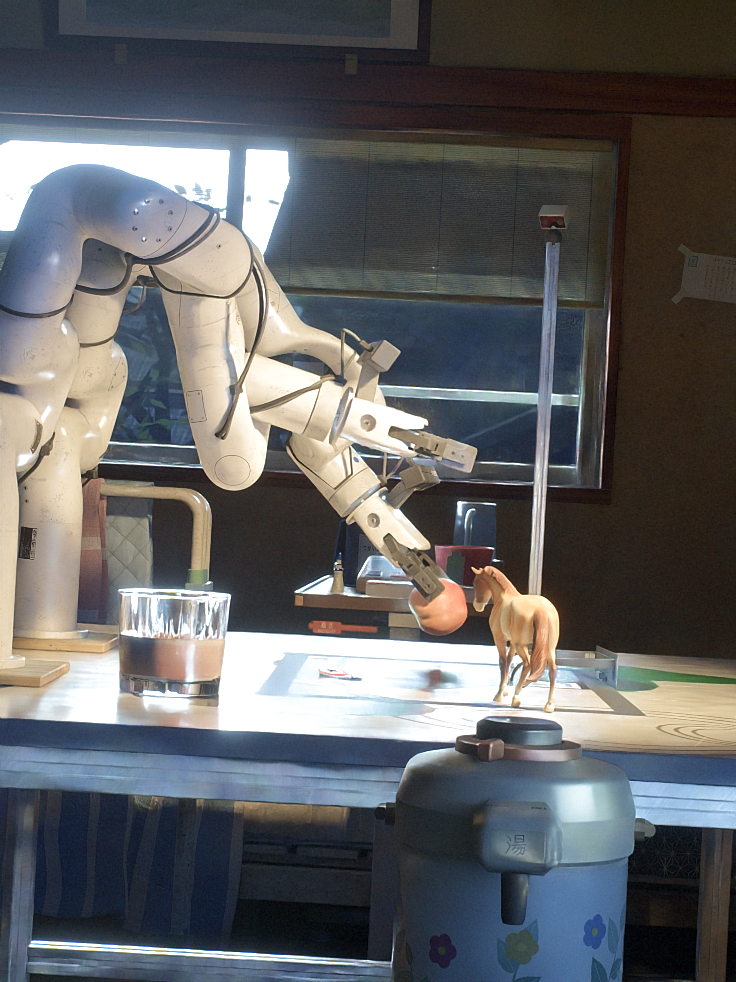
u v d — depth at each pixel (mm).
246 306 2936
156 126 4884
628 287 4815
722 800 2077
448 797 1610
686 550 4808
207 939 3901
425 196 4854
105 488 3573
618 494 4817
